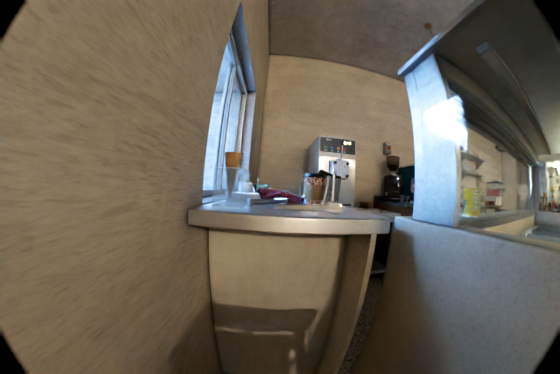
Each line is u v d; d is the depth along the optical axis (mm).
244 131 1386
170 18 182
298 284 543
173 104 281
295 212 466
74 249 93
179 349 263
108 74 116
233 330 533
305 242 545
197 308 410
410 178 1901
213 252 534
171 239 313
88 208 120
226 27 444
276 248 542
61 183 82
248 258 538
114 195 164
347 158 1659
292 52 2128
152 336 191
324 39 1785
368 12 1182
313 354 543
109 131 144
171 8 170
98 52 88
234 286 535
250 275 538
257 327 537
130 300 167
